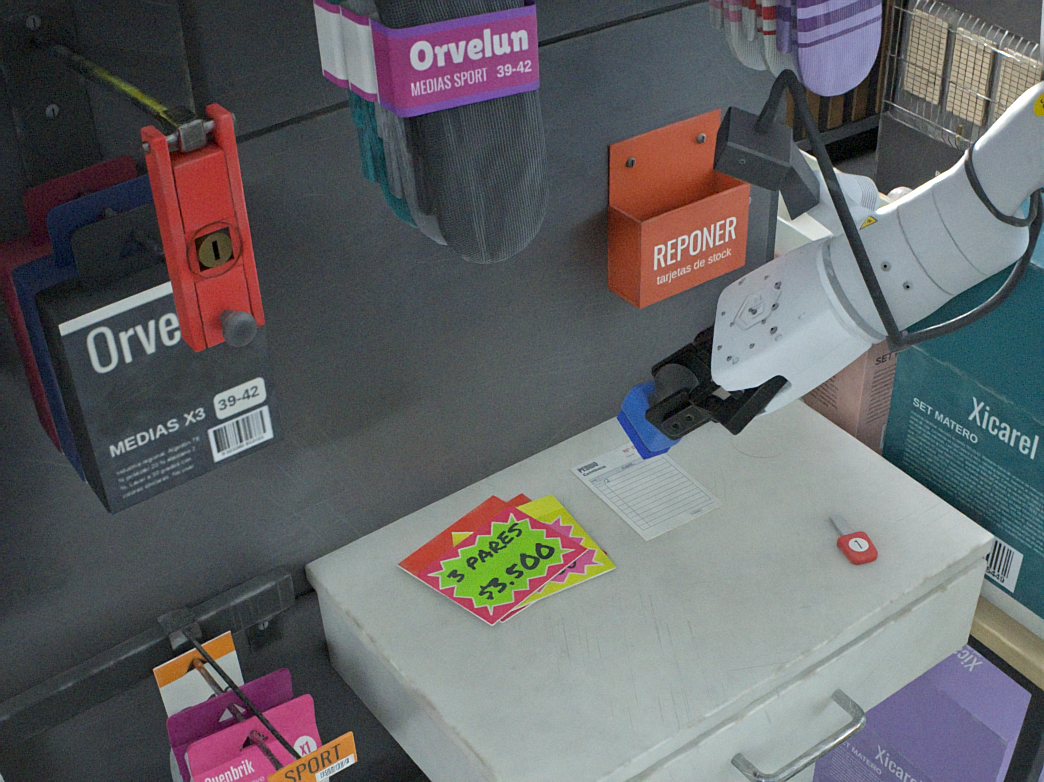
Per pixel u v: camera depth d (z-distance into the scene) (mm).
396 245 946
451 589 1038
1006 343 1093
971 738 1432
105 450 720
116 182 740
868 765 1607
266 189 855
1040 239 1058
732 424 917
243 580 1032
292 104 830
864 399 1273
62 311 666
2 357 801
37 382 767
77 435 732
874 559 1064
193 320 601
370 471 1052
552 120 966
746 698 978
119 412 712
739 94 1064
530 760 929
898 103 2992
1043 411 1095
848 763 1639
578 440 1171
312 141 855
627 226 1040
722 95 1054
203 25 761
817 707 1048
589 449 1163
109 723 1024
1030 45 2630
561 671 986
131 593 970
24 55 686
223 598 995
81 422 705
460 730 948
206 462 767
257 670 1095
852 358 891
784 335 884
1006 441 1142
